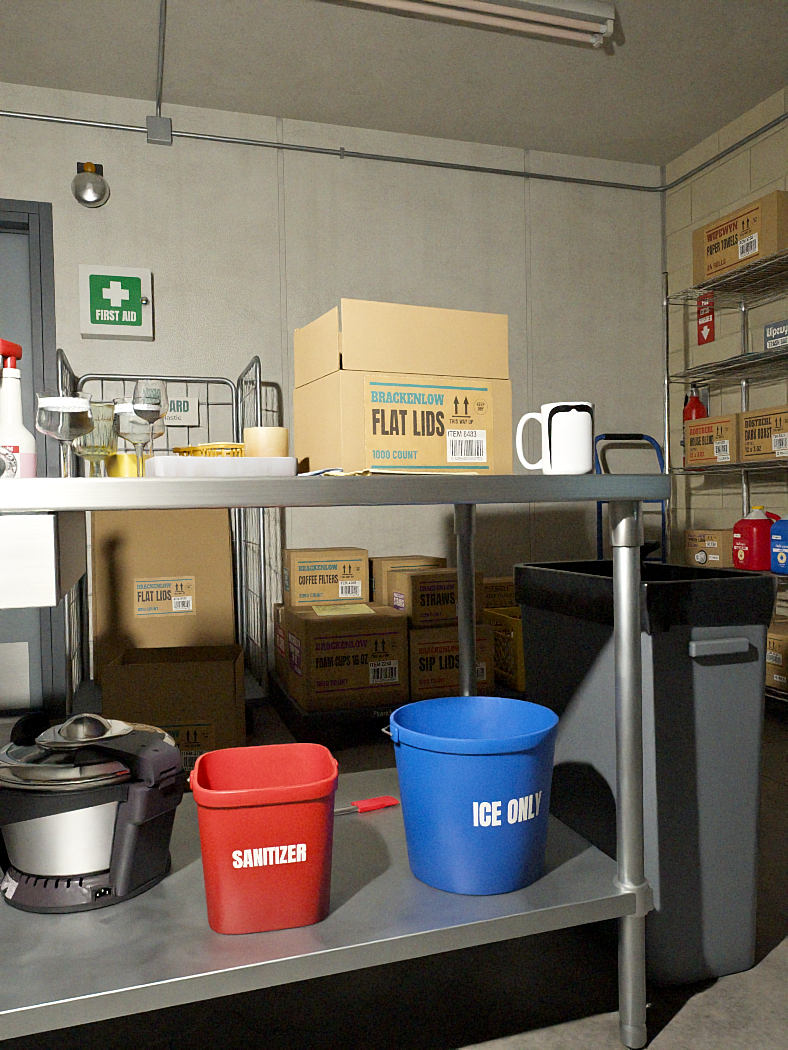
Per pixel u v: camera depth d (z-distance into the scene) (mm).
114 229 3390
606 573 1902
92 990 1016
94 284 3265
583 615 1539
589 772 1565
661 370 4219
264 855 1137
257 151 3565
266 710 3423
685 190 4038
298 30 2939
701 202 3927
